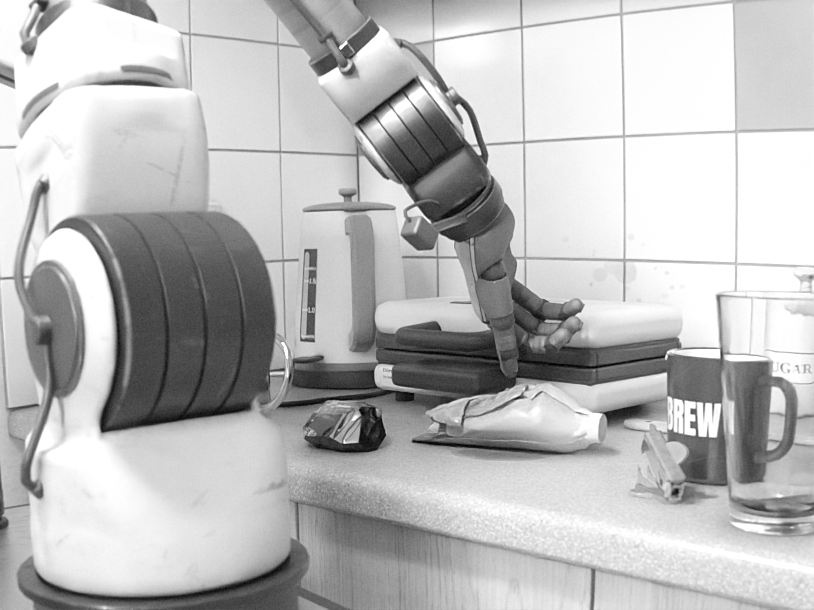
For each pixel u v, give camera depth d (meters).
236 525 0.602
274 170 1.492
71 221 0.580
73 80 0.582
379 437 0.973
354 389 1.350
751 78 1.159
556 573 0.769
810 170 1.133
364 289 1.275
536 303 1.003
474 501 0.790
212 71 1.390
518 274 1.439
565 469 0.876
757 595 0.639
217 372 0.596
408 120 0.830
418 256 1.558
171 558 0.579
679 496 0.756
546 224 1.394
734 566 0.647
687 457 0.753
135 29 0.608
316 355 1.361
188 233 0.589
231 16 1.397
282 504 0.634
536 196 1.397
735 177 1.199
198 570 0.585
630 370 1.085
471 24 1.414
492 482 0.836
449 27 1.440
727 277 1.230
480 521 0.783
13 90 1.194
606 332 1.040
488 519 0.778
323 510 0.928
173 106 0.608
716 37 1.177
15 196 1.220
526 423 0.917
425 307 1.180
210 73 1.389
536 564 0.780
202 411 0.619
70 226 0.582
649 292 1.307
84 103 0.574
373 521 0.888
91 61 0.581
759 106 1.159
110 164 0.586
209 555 0.588
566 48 1.320
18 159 0.624
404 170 0.851
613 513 0.736
